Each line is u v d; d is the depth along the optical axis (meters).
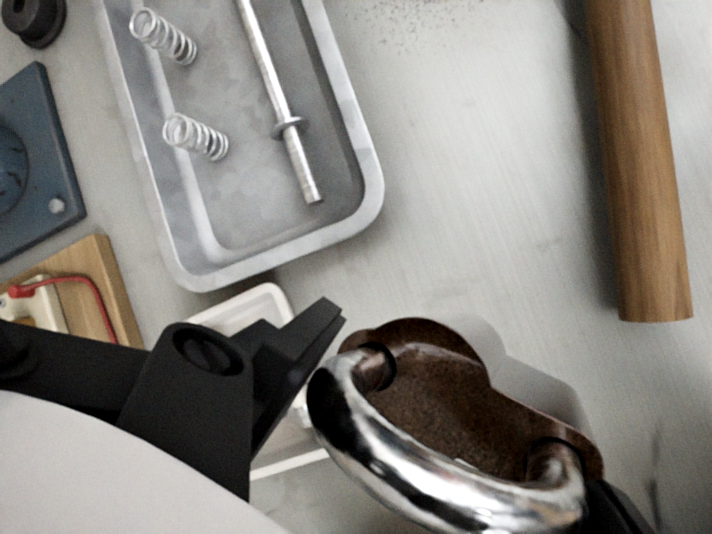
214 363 0.055
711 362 0.217
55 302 0.311
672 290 0.195
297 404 0.262
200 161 0.294
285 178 0.277
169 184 0.283
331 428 0.078
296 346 0.064
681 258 0.197
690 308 0.198
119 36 0.287
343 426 0.077
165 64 0.301
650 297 0.198
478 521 0.067
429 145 0.254
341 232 0.239
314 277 0.276
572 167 0.233
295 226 0.276
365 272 0.266
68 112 0.331
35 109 0.327
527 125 0.239
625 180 0.201
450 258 0.252
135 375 0.051
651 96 0.195
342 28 0.268
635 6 0.196
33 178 0.329
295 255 0.247
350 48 0.267
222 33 0.288
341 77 0.237
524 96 0.239
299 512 0.282
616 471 0.230
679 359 0.221
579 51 0.231
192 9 0.294
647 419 0.225
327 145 0.269
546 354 0.239
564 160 0.234
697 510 0.219
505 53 0.242
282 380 0.060
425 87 0.254
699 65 0.216
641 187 0.197
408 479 0.069
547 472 0.087
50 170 0.324
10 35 0.348
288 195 0.277
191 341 0.055
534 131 0.238
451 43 0.250
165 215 0.272
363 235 0.266
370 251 0.265
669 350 0.222
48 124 0.324
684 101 0.218
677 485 0.222
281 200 0.278
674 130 0.220
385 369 0.116
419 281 0.257
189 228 0.285
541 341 0.239
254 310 0.285
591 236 0.231
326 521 0.277
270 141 0.279
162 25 0.301
